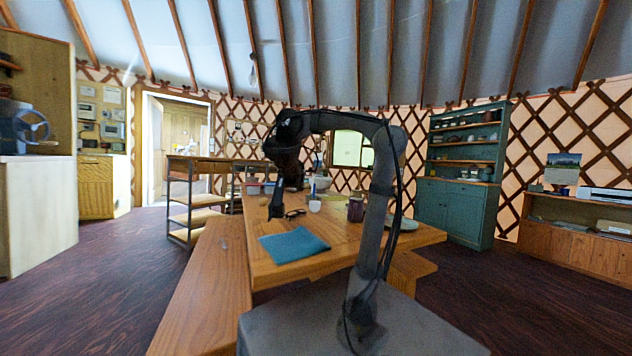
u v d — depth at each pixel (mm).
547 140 2437
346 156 3840
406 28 2221
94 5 2019
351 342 371
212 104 3409
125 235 2018
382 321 446
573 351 1032
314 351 364
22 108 1345
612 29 1715
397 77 2917
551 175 2380
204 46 2572
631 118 1967
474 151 2640
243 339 389
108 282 1302
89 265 1471
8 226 1241
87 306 1096
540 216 2375
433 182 2772
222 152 3594
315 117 386
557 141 2357
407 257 1109
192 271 834
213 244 1096
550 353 1011
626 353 1044
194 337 536
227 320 599
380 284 585
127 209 2747
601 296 1547
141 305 1130
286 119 372
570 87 2307
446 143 2801
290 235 610
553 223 2091
